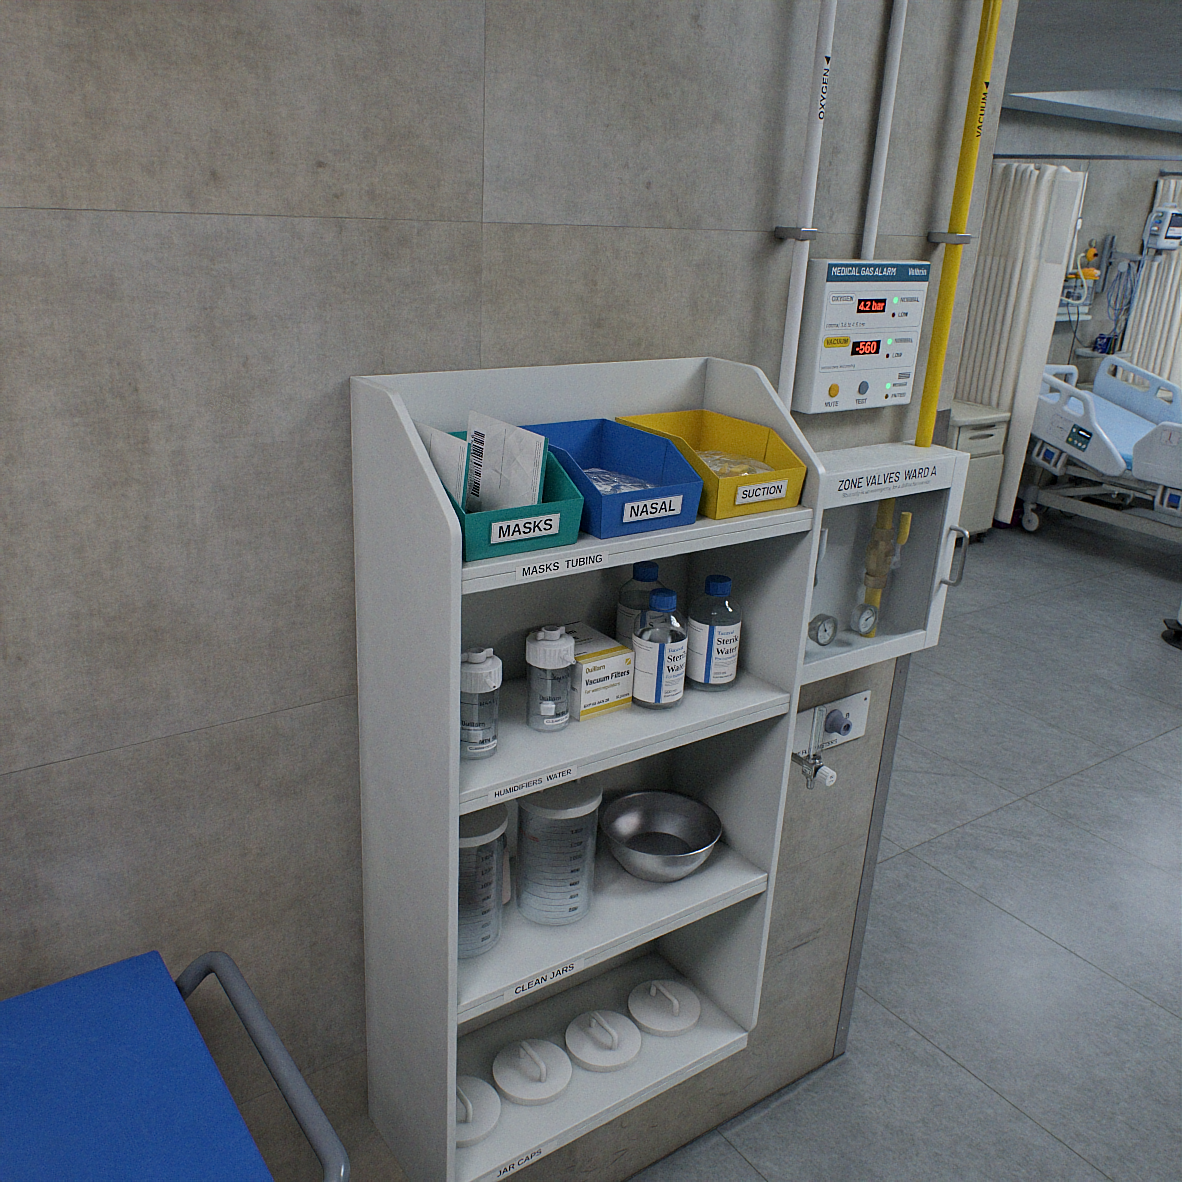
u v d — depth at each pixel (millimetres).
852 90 1629
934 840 3385
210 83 1119
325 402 1298
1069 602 5535
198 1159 1032
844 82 1615
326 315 1265
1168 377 7387
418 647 1269
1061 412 6192
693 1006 1831
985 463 6172
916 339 1820
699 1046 1765
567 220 1413
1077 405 6668
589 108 1382
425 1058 1462
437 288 1336
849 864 2286
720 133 1512
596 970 1907
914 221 1795
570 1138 1608
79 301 1111
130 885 1344
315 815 1470
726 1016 1832
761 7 1487
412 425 1213
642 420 1565
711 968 1855
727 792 1744
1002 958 2866
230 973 1260
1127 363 6819
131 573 1226
